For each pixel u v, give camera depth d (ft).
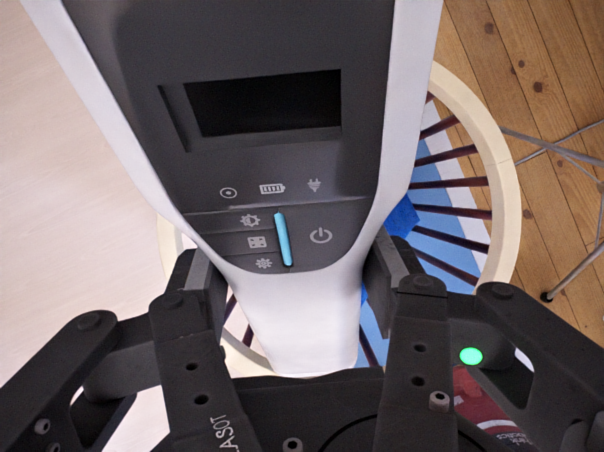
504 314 0.343
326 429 0.259
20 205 1.927
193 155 0.294
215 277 0.435
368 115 0.272
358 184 0.326
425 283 0.376
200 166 0.303
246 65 0.239
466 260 2.054
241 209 0.346
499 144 1.017
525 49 4.664
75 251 1.957
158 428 2.053
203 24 0.219
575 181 4.827
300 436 0.256
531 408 0.327
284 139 0.291
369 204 0.346
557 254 4.899
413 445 0.216
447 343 0.292
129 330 0.367
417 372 0.270
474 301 0.387
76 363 0.310
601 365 0.293
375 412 0.269
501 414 1.840
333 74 0.254
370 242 0.408
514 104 4.715
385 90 0.257
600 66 4.719
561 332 0.323
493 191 1.077
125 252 1.968
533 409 0.326
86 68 0.239
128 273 1.977
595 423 0.258
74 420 0.346
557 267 4.913
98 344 0.328
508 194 1.030
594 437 0.259
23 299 1.967
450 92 1.001
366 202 0.344
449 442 0.217
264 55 0.235
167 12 0.213
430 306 0.355
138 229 1.961
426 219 2.026
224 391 0.261
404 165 0.324
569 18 4.654
